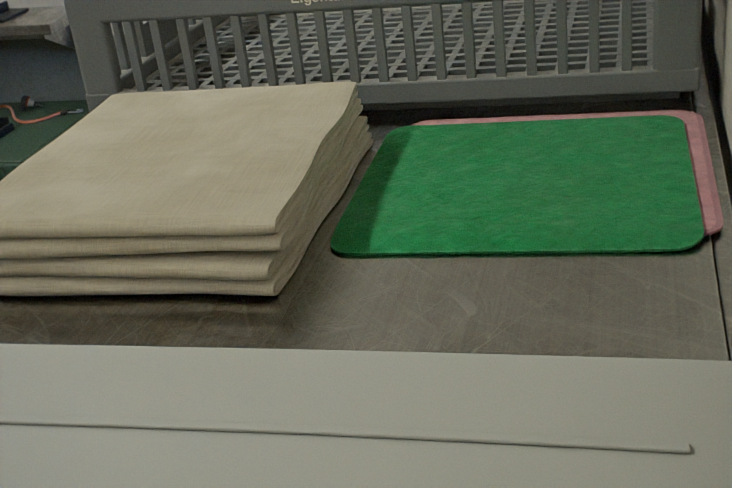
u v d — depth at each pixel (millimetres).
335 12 1374
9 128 2564
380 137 960
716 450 478
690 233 696
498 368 558
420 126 954
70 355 624
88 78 1071
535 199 775
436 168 854
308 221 756
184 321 677
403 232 747
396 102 1007
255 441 523
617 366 548
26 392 592
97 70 1065
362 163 904
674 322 609
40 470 523
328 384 563
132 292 712
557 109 975
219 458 514
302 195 731
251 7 999
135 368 602
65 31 2630
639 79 946
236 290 692
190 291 703
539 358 563
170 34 1255
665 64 935
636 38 1098
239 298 697
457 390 544
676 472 467
